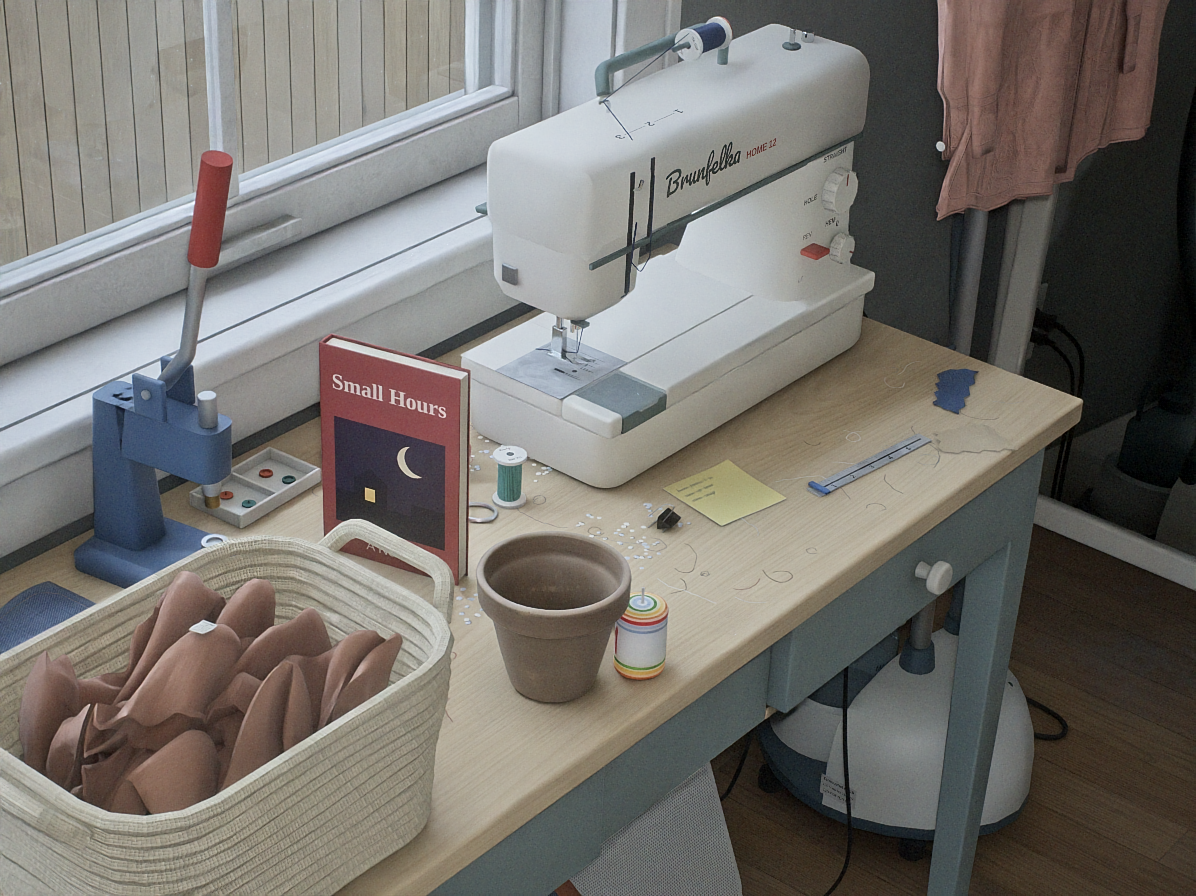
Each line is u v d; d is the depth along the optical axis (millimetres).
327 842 1480
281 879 1459
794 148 2067
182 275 2028
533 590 1750
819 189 2123
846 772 2590
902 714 2682
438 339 2190
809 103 2060
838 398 2150
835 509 1978
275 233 2075
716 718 1875
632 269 1942
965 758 2356
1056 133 2330
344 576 1602
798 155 2077
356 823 1498
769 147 2033
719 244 2174
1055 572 3288
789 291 2145
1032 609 3204
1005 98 2260
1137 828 2798
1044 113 2308
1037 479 2207
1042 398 2165
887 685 2719
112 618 1549
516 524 1937
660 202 1935
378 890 1533
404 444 1809
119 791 1416
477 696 1725
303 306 2020
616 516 1954
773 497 1987
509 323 2257
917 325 3005
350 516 1868
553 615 1649
